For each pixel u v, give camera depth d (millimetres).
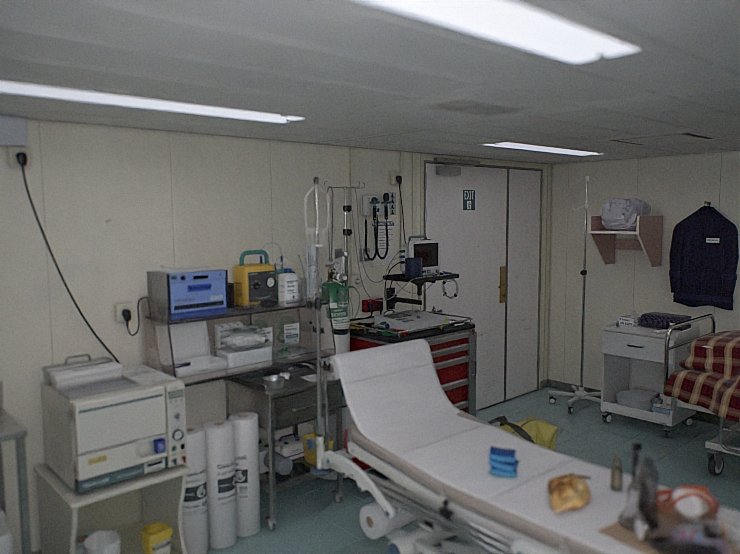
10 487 2807
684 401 3877
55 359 2898
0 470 2736
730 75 1998
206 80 2002
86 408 2514
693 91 2262
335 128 3152
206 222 3366
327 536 3150
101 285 3015
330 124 3008
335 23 1413
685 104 2536
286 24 1417
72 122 2882
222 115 2689
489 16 1361
